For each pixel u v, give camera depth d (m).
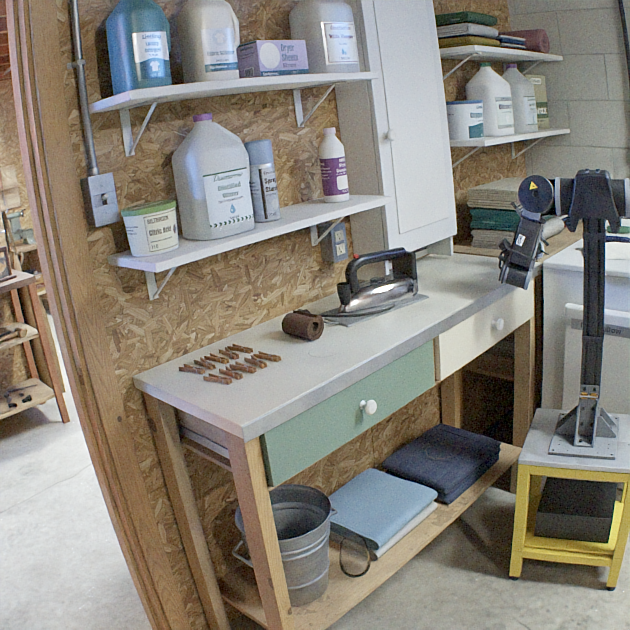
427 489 1.864
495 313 1.768
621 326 1.725
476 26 1.892
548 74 2.436
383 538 1.674
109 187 1.275
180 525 1.550
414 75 1.787
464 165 2.304
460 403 2.419
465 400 2.542
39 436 3.159
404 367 1.480
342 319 1.625
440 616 1.691
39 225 1.264
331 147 1.610
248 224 1.393
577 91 2.365
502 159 2.511
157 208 1.249
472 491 1.948
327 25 1.477
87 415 1.405
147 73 1.169
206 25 1.241
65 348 1.353
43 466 2.837
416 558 1.977
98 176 1.252
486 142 1.933
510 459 2.089
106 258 1.351
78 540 2.242
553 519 1.711
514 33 2.270
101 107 1.186
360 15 1.612
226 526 1.709
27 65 1.137
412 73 1.779
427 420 2.355
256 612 1.536
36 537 2.263
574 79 2.355
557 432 1.712
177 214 1.467
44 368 3.521
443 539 2.051
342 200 1.655
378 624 1.701
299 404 1.235
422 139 1.851
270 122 1.623
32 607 1.846
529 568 1.818
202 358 1.467
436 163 1.917
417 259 2.161
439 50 1.926
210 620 1.657
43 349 3.159
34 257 5.589
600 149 2.379
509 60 2.348
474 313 1.665
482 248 2.205
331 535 1.803
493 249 2.174
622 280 1.716
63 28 1.173
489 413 2.720
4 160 5.282
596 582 1.674
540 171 2.628
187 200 1.353
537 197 1.519
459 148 2.267
